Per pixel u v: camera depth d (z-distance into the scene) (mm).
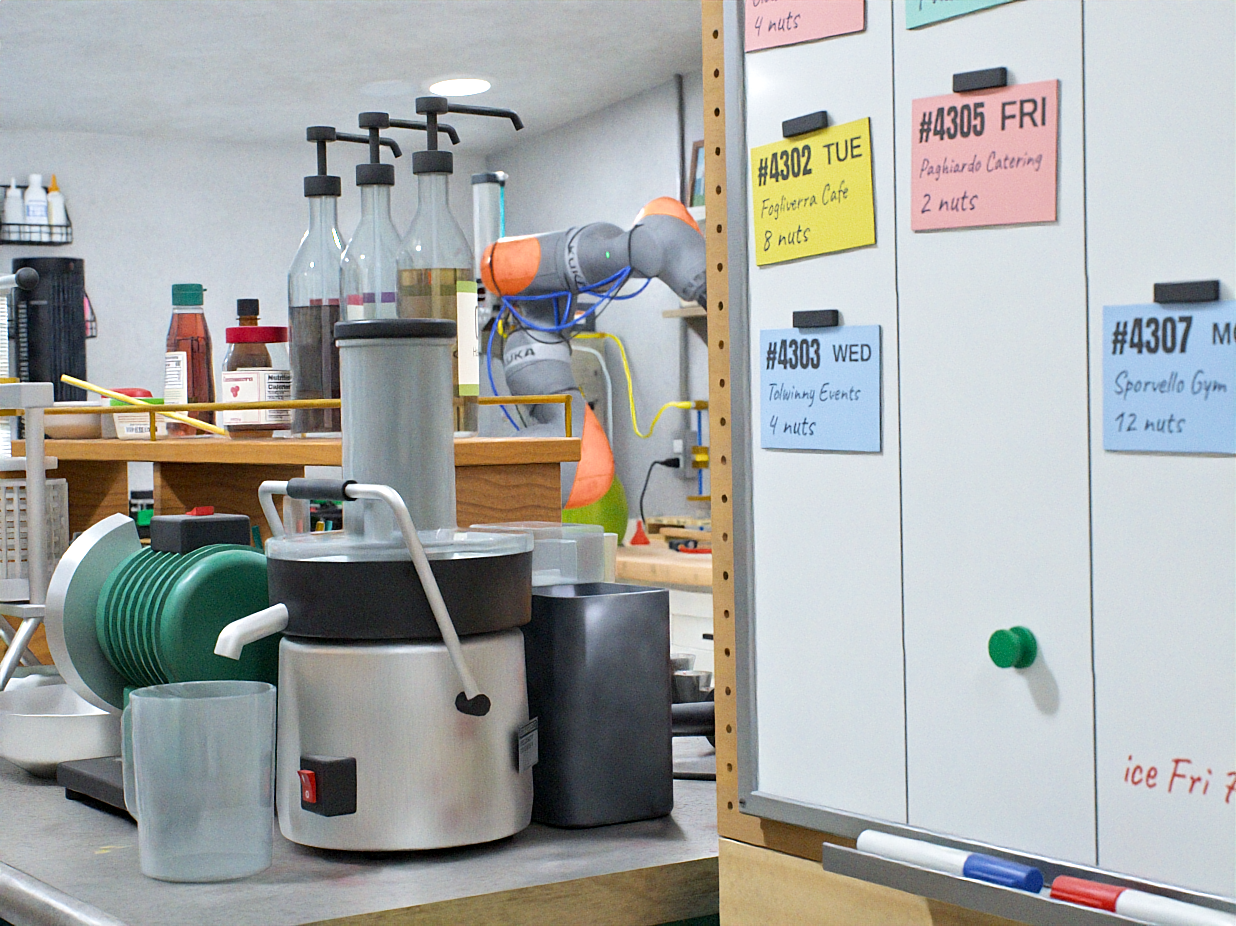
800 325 1341
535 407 4358
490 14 4712
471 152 6142
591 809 1637
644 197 5552
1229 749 1082
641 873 1496
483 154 6182
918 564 1267
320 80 5183
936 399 1250
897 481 1280
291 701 1566
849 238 1306
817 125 1322
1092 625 1155
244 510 2379
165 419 2463
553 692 1640
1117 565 1139
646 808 1665
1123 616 1137
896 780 1289
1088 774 1161
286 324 5867
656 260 4097
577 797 1634
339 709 1535
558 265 4296
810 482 1348
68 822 1713
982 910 1152
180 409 2257
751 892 1428
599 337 5581
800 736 1364
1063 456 1169
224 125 5580
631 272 4116
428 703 1531
